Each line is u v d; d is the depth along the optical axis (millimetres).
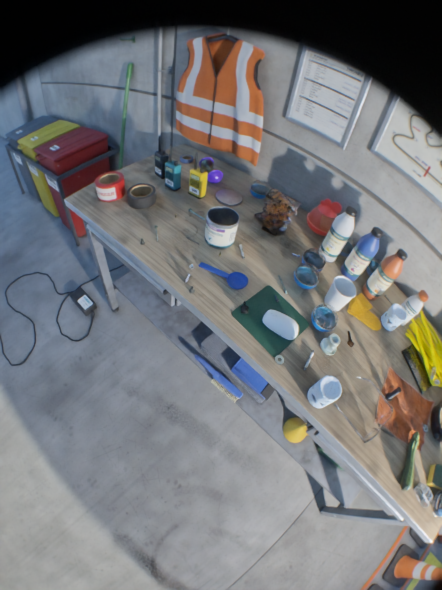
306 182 908
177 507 1354
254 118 784
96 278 1844
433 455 658
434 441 676
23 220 2072
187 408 1557
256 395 1339
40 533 1223
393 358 776
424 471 639
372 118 524
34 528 1229
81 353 1637
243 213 960
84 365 1611
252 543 1293
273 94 687
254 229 929
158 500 1362
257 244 901
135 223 908
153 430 1501
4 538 1173
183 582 1191
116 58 882
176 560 1241
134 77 958
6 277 1826
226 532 1314
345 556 1251
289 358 751
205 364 1352
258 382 1359
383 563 1211
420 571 961
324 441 768
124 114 1153
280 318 755
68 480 1360
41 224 2047
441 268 690
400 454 660
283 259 884
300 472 1451
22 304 1743
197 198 975
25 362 1590
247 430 1529
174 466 1436
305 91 597
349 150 678
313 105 626
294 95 633
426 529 564
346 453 672
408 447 657
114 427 1491
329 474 1251
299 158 847
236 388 1332
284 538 1305
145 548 1256
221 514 1351
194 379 1621
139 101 1093
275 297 814
